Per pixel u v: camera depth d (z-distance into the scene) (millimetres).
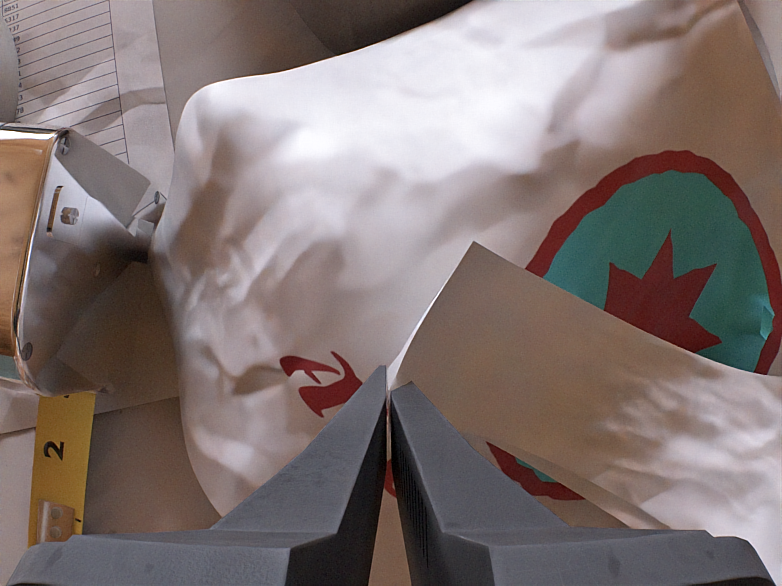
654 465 158
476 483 80
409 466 93
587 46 157
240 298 161
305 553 55
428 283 144
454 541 63
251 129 153
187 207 167
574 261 161
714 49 160
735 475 157
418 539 89
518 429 150
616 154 156
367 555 97
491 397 140
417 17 195
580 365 150
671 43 156
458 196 146
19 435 226
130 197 202
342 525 73
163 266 193
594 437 156
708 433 158
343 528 74
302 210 146
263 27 235
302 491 78
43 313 157
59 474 214
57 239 157
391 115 155
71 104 233
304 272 147
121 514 224
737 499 156
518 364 140
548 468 158
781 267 190
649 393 156
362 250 142
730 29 159
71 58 235
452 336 120
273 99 158
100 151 174
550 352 144
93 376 193
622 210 162
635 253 172
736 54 163
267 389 162
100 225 181
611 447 157
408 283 142
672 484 158
